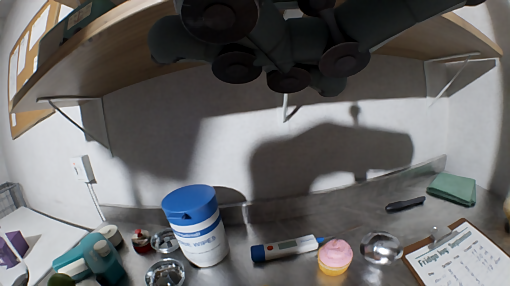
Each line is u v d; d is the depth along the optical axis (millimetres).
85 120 353
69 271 144
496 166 179
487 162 216
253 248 288
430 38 180
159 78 344
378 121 377
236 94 358
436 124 384
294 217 397
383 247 189
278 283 220
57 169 382
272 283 222
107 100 347
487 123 214
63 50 101
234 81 56
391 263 174
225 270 257
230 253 301
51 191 403
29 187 403
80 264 173
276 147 383
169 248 277
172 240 325
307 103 365
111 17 101
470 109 276
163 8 112
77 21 153
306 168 395
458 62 284
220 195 403
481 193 205
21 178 391
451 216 213
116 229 310
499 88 150
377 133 383
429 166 386
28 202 428
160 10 114
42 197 413
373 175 406
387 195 388
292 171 395
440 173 368
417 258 173
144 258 270
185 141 375
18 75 265
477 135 257
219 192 402
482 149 238
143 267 244
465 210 200
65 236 290
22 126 322
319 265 231
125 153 377
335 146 386
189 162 385
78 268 165
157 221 392
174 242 319
